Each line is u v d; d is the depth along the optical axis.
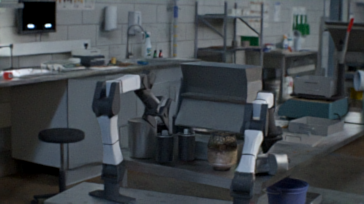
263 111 2.446
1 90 5.180
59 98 4.963
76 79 4.973
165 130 2.751
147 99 2.658
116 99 2.385
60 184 4.456
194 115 2.891
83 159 5.139
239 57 8.745
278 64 8.665
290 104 3.919
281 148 3.083
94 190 2.561
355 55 6.660
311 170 5.746
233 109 2.810
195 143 2.820
